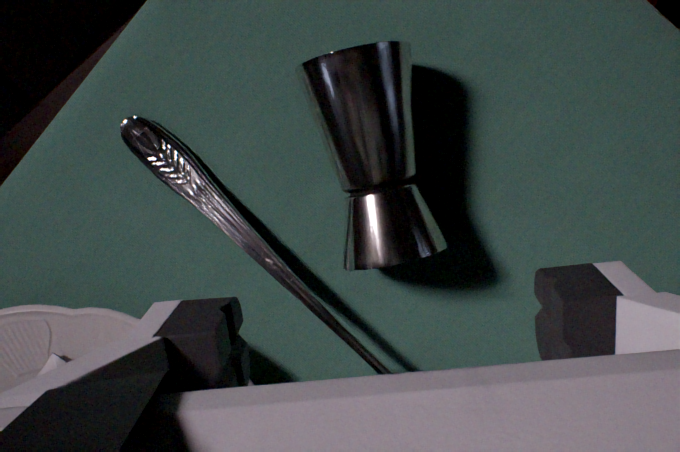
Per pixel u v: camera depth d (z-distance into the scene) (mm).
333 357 256
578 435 51
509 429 52
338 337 255
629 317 94
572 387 57
